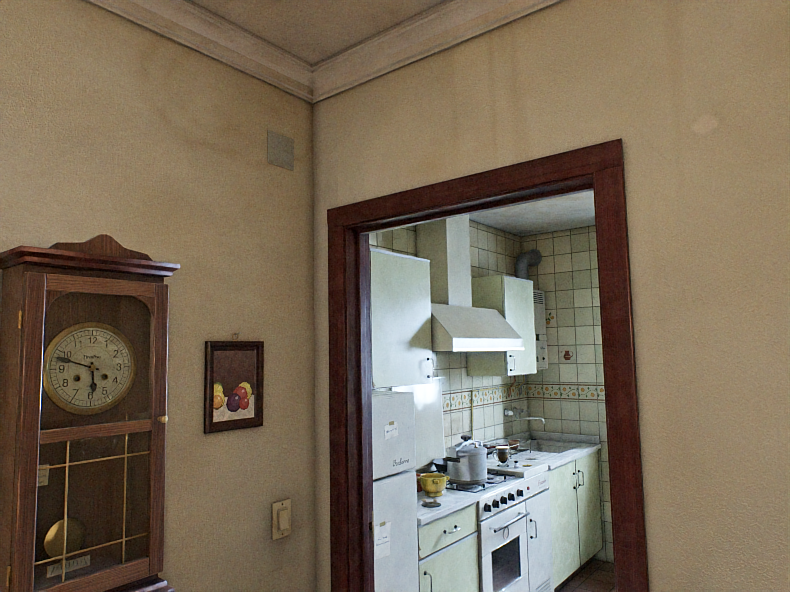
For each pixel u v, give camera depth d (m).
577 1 1.438
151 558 1.304
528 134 1.500
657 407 1.260
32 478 1.127
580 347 4.518
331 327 1.889
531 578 3.310
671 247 1.264
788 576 1.095
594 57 1.401
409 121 1.755
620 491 1.285
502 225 4.453
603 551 4.308
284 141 1.910
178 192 1.589
